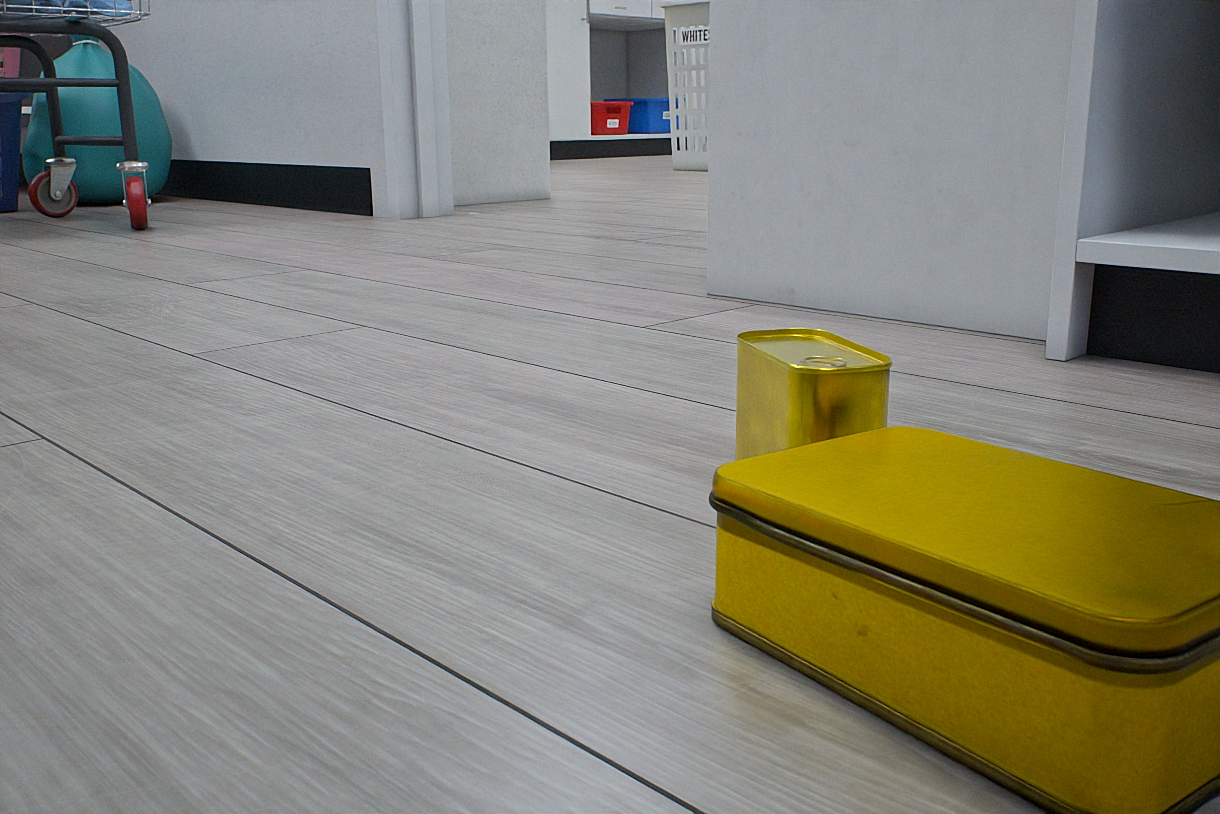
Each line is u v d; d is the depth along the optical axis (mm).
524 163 2662
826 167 1101
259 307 1190
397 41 2142
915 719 356
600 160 5088
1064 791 312
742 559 418
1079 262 877
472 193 2568
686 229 1959
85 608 457
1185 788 313
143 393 819
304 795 329
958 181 1003
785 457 447
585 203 2569
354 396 803
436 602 460
